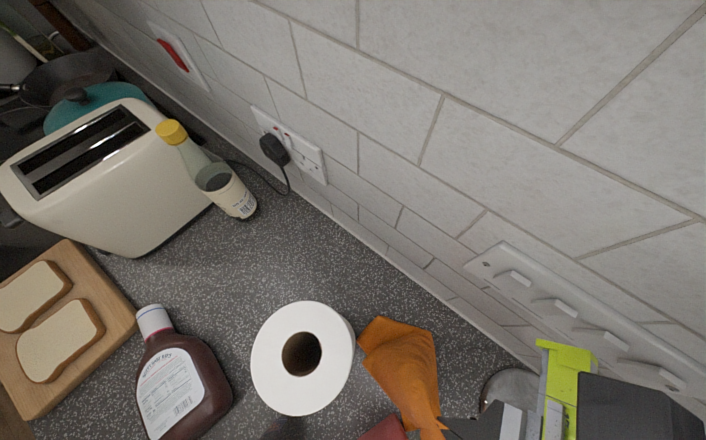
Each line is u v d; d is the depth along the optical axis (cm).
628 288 17.0
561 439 14.3
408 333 42.7
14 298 42.4
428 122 17.6
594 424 9.1
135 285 46.9
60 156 36.2
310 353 33.7
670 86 9.1
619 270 16.4
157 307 42.4
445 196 22.6
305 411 20.3
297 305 24.0
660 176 11.3
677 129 9.8
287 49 21.7
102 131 38.4
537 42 10.6
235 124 49.0
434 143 18.7
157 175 40.7
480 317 39.8
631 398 8.7
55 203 33.1
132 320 42.2
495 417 17.1
